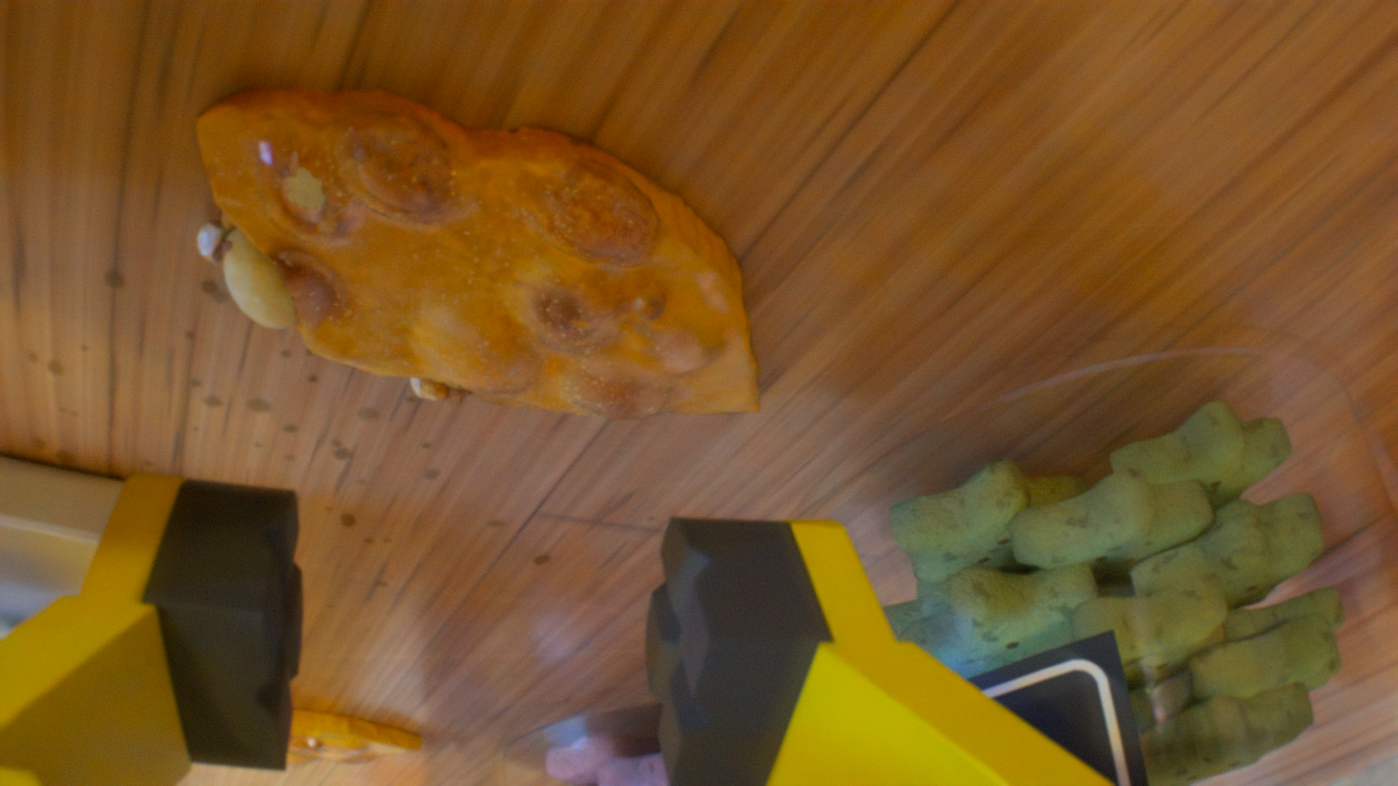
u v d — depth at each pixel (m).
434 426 0.165
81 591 0.062
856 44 0.109
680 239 0.125
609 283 0.127
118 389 0.145
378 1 0.096
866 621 0.078
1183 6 0.106
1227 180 0.133
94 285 0.125
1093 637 0.134
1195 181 0.133
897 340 0.159
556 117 0.114
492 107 0.111
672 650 0.088
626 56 0.108
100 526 0.159
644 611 0.242
